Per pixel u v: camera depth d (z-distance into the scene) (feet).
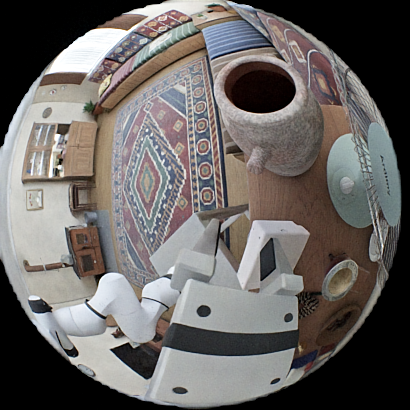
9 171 3.194
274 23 0.523
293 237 0.806
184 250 0.276
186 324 0.175
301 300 0.901
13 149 3.125
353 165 0.640
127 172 6.824
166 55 4.400
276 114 0.334
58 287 6.586
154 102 5.739
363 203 0.607
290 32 0.482
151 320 1.253
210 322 0.183
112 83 5.845
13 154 3.325
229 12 1.462
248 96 0.664
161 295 1.510
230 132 0.556
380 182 0.172
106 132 8.455
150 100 5.894
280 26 0.502
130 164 6.672
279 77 0.455
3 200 2.351
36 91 2.442
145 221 6.201
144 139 6.077
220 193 4.360
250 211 1.240
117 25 1.702
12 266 2.136
